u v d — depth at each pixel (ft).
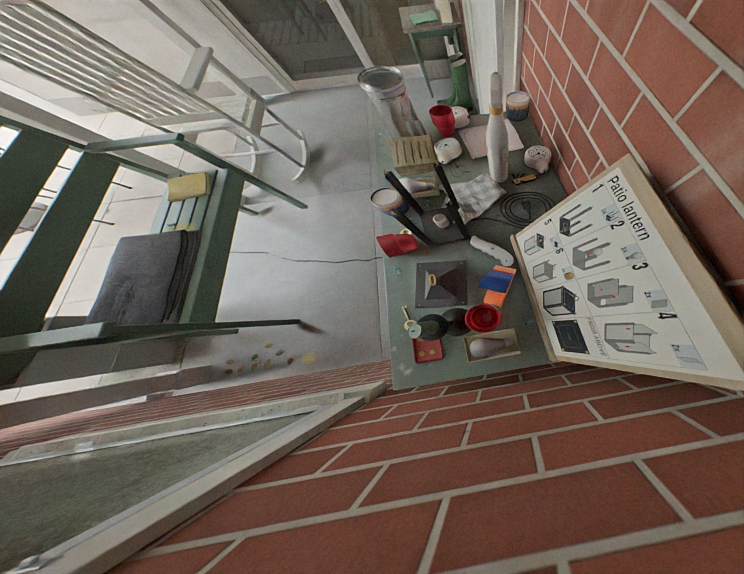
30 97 5.741
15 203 2.424
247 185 5.042
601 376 1.389
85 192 2.855
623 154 1.208
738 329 0.718
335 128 5.968
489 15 2.770
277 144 5.778
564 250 1.366
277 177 5.362
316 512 0.658
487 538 0.500
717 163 0.770
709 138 0.773
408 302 1.704
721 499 0.502
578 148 1.655
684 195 0.922
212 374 3.767
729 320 0.736
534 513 0.542
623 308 1.054
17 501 1.331
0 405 2.231
